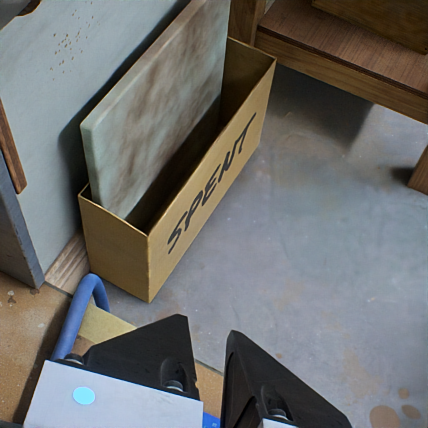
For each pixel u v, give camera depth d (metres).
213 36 1.357
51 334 0.555
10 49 0.886
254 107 1.475
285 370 0.215
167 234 1.313
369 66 1.478
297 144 1.717
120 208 1.332
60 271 1.342
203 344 1.410
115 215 1.218
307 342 1.430
